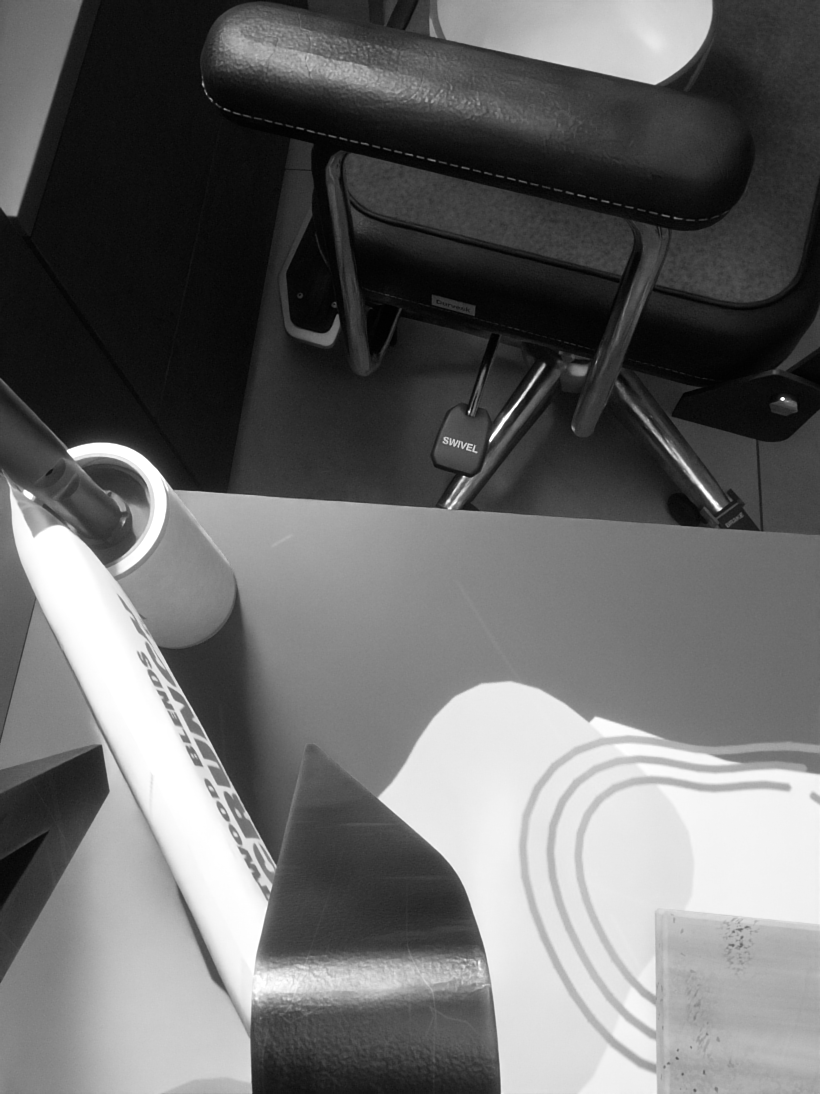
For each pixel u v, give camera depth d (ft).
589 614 1.145
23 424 0.659
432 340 4.046
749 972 0.950
